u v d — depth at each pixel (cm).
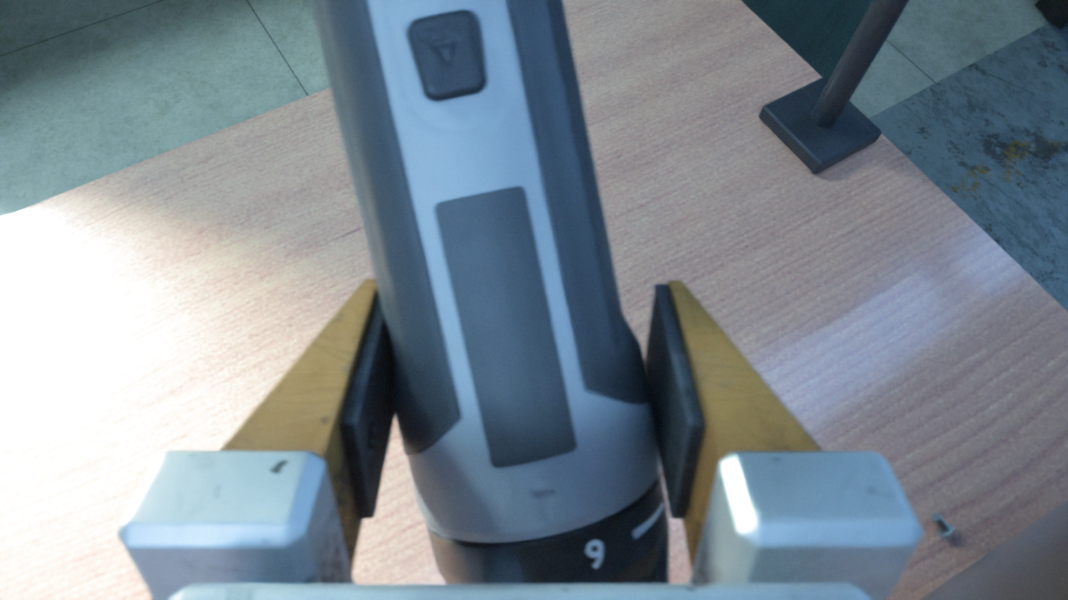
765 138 50.3
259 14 157.5
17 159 135.8
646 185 47.8
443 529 10.2
